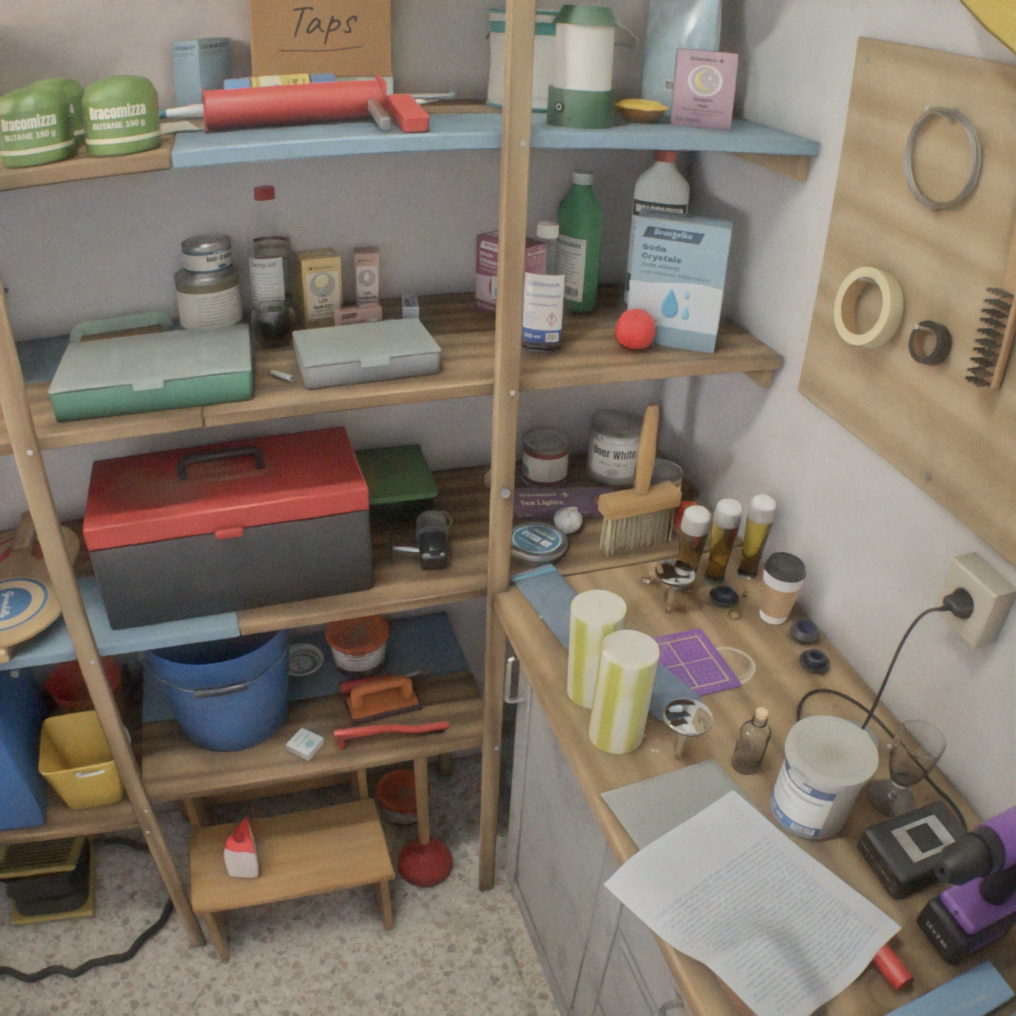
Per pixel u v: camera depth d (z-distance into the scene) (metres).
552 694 1.197
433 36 1.257
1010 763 0.954
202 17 1.141
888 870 0.911
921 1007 0.780
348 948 1.721
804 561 1.353
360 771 1.733
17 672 1.395
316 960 1.692
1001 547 0.924
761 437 1.425
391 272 1.459
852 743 0.972
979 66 0.815
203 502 1.231
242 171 1.290
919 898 0.909
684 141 1.079
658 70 1.196
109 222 1.266
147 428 1.081
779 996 0.788
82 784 1.420
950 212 0.914
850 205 1.084
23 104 0.834
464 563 1.447
